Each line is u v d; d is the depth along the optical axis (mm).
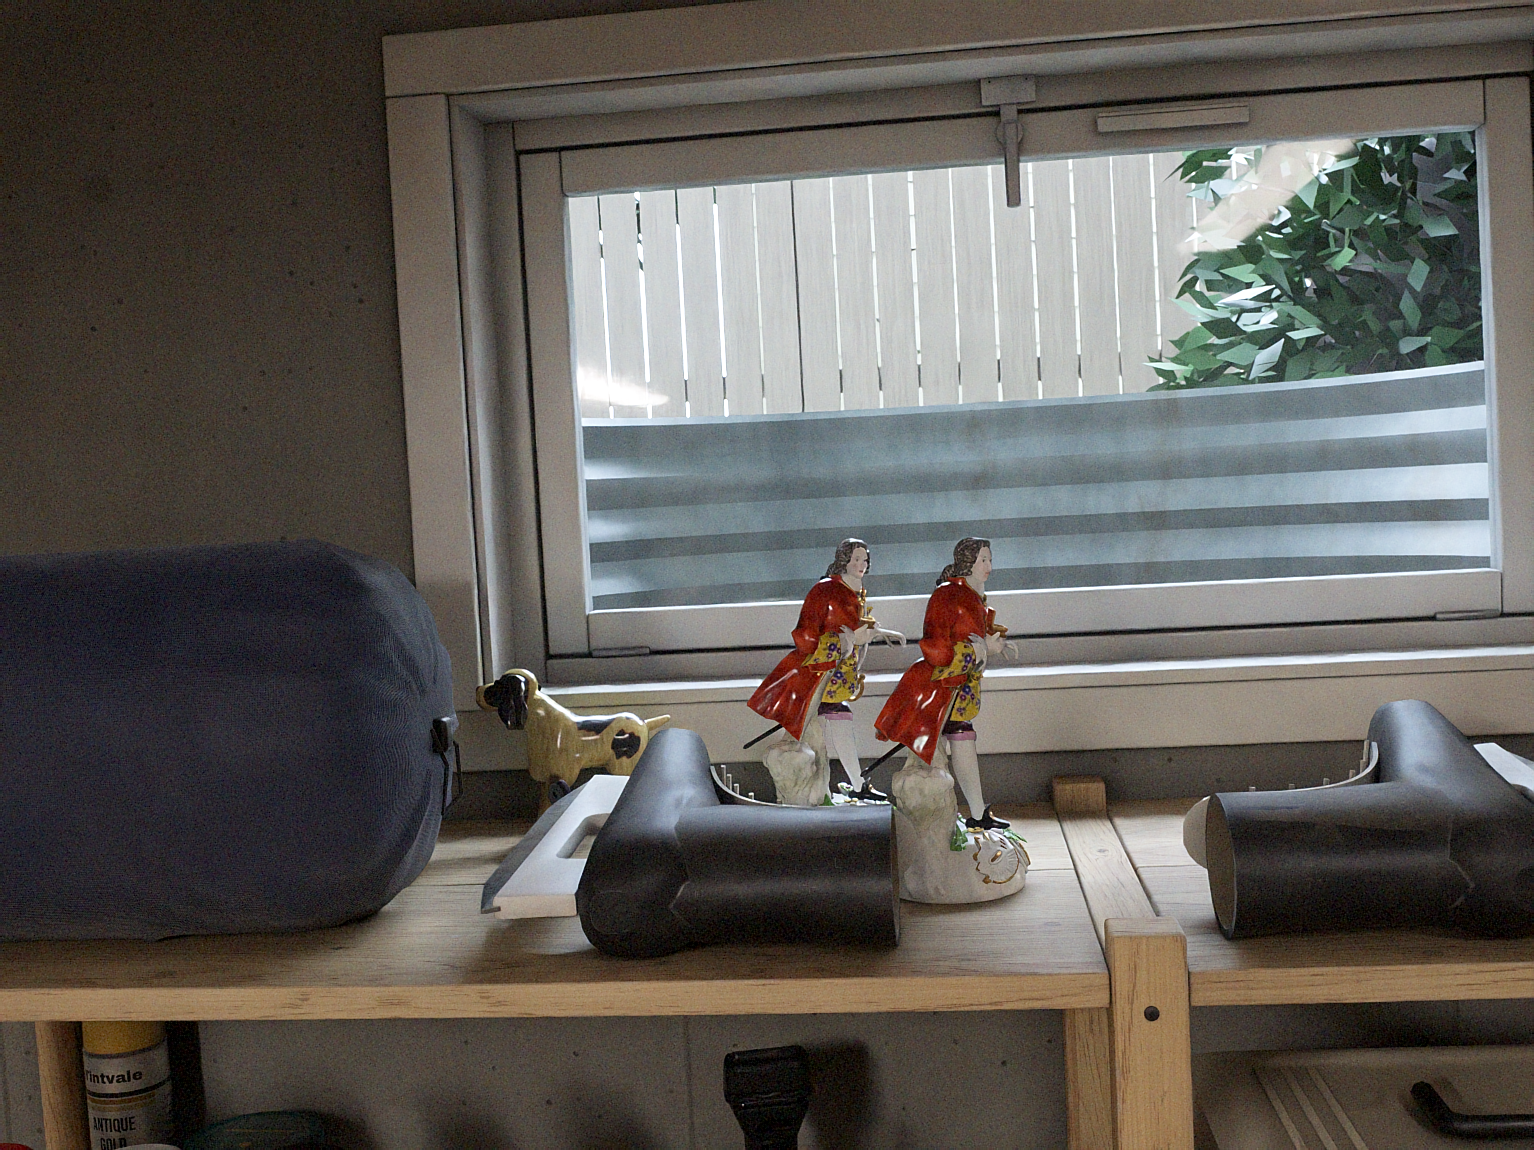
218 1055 1352
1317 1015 1242
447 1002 845
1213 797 875
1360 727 1213
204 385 1319
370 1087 1338
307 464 1312
